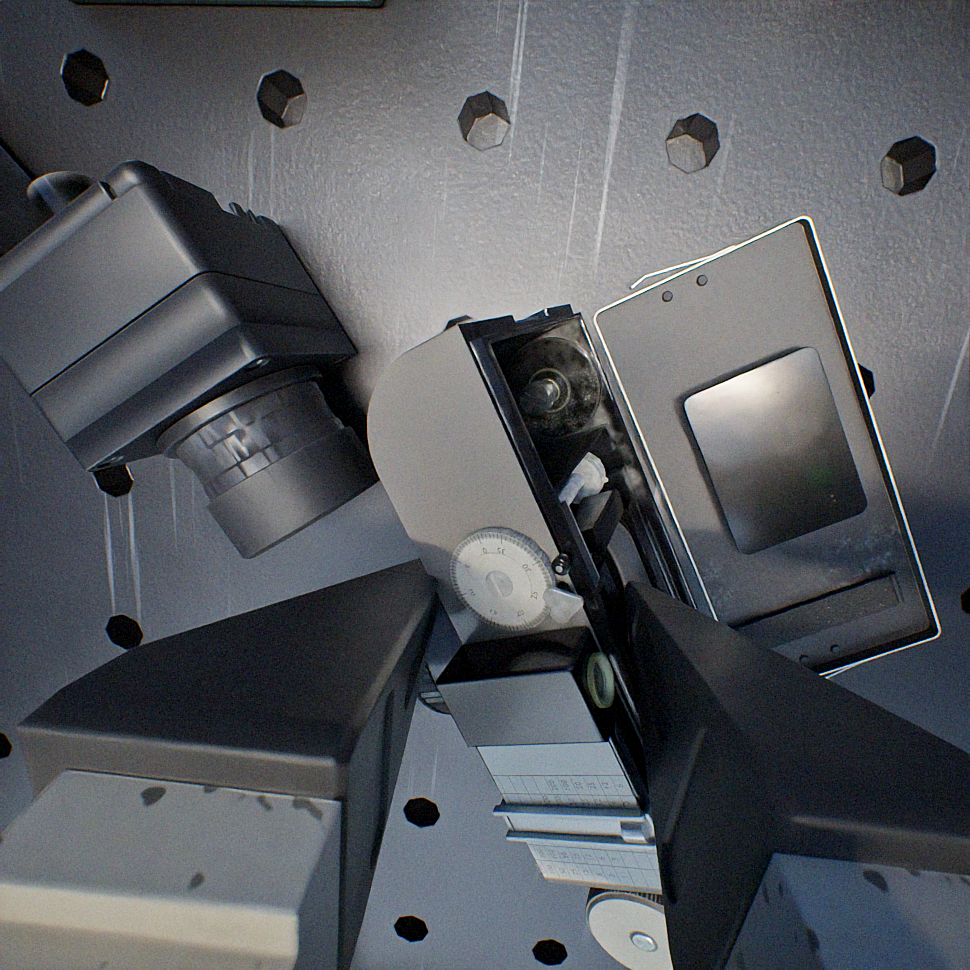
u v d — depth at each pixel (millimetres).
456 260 131
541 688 74
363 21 120
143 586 159
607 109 121
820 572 142
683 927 56
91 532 156
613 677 79
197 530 153
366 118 125
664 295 128
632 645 91
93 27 124
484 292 132
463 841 173
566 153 123
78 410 97
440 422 77
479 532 78
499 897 177
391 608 71
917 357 128
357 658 55
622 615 95
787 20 114
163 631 162
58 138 131
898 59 115
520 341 107
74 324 93
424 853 175
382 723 58
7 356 95
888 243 123
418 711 162
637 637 91
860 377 126
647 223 126
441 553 85
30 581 161
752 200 123
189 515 152
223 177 130
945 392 130
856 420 132
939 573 140
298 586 155
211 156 129
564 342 117
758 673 66
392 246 131
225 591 157
